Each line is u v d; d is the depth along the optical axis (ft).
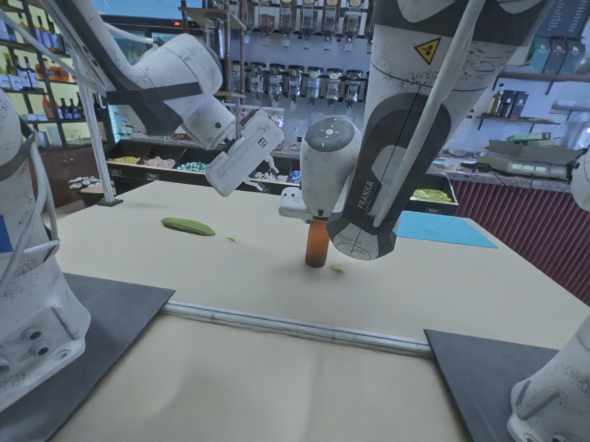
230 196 3.622
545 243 4.916
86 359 1.164
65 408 0.979
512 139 4.789
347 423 1.089
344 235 1.049
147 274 1.883
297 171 4.526
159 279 1.843
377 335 1.462
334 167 1.133
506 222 4.840
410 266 2.304
